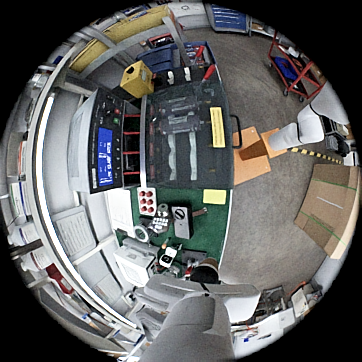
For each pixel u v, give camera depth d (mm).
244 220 1089
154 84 383
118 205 570
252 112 869
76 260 315
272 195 939
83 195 477
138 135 462
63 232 293
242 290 101
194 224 439
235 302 72
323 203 396
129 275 474
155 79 327
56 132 263
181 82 345
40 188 128
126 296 597
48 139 227
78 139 244
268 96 729
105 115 248
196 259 451
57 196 312
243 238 1114
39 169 123
